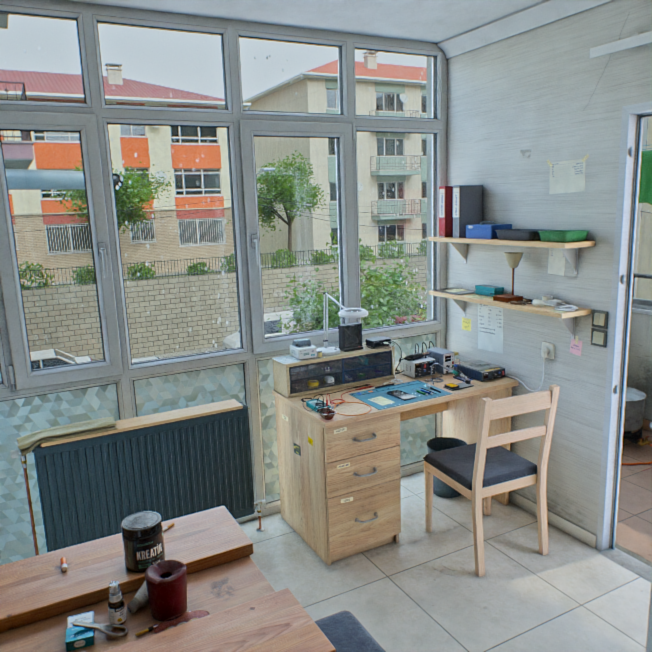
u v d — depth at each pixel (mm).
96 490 2813
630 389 4294
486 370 3334
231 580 1530
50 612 1408
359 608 2640
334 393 3203
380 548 3094
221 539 1656
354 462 2909
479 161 3419
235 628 1303
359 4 2775
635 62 2537
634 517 3308
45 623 1393
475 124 3410
